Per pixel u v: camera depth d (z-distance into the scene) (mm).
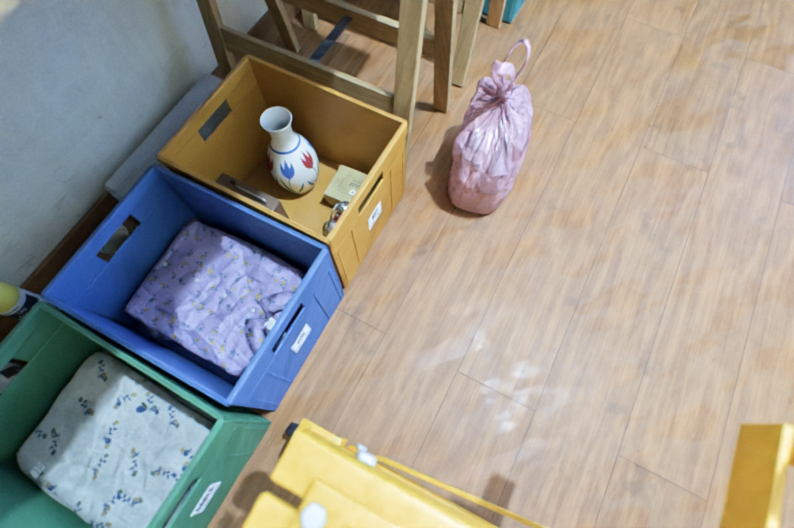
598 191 990
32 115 725
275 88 868
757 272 912
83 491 667
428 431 806
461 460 787
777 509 292
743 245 935
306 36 1181
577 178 1003
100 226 692
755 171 1003
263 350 616
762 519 294
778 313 879
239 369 746
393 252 941
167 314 772
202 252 819
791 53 1135
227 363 745
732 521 317
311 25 1172
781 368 839
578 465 781
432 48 883
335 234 685
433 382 838
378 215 869
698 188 989
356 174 945
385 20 883
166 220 820
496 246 942
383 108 839
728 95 1086
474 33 972
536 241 945
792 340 858
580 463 782
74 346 745
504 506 759
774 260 921
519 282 911
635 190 989
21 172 750
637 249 935
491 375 842
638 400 821
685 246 936
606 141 1040
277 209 875
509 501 761
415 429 807
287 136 818
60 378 750
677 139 1039
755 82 1100
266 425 783
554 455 788
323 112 857
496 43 1162
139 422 708
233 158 925
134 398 717
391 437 803
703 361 846
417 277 918
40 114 736
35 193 788
